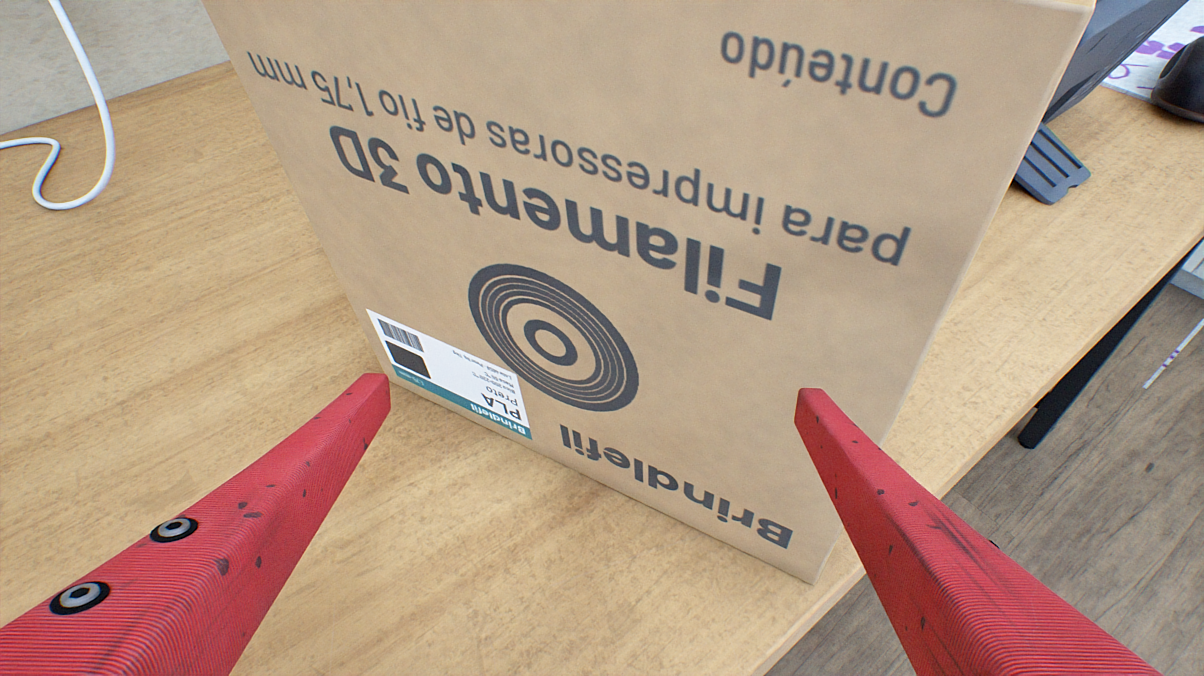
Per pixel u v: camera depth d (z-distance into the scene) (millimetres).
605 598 245
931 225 122
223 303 357
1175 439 1268
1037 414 1203
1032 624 54
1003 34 96
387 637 239
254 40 185
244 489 68
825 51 110
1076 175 393
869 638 1054
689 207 148
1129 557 1123
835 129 118
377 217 217
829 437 88
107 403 315
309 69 181
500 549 259
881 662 1030
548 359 225
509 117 156
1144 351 1410
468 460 286
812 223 135
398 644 237
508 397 262
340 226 234
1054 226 371
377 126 184
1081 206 381
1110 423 1297
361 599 248
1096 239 362
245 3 176
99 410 312
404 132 180
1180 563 1112
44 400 317
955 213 118
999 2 93
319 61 177
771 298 155
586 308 194
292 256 380
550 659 231
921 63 104
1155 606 1069
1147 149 415
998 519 1176
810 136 122
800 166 127
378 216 216
